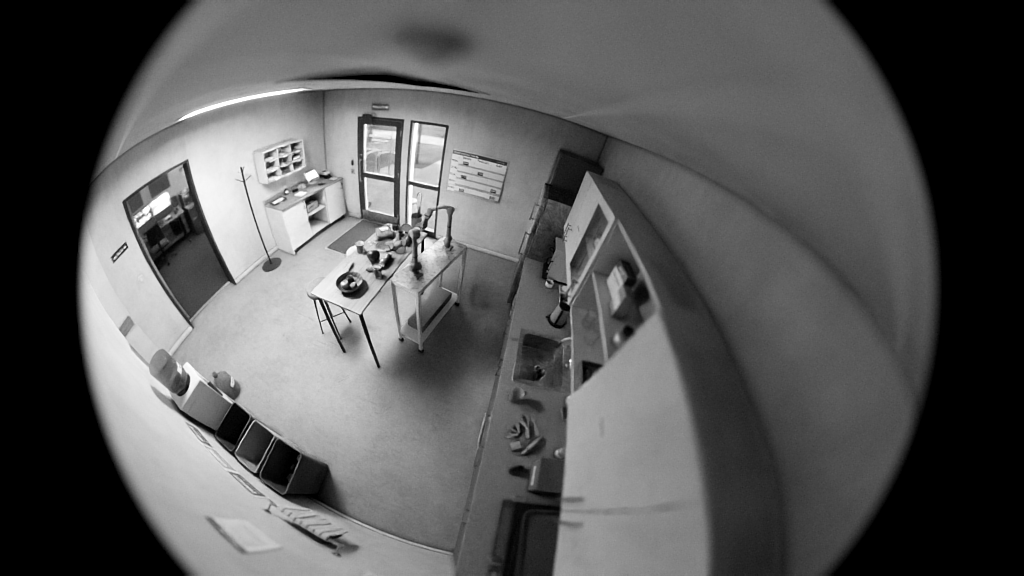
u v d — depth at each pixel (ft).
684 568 0.603
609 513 1.552
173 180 5.310
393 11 0.329
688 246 3.178
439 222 13.710
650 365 2.006
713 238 2.629
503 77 1.440
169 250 6.292
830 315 0.867
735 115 0.366
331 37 0.460
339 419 5.903
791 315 1.291
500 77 1.471
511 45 0.593
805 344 1.073
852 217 0.218
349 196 13.235
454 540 4.314
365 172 12.088
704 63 0.241
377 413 6.519
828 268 0.932
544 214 8.500
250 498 1.636
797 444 0.811
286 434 4.786
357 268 6.592
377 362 7.411
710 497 0.843
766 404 1.292
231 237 6.729
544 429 4.861
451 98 9.091
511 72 1.152
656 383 1.827
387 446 5.863
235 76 0.552
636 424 1.860
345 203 13.616
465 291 11.736
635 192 5.561
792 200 0.621
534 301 7.957
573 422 3.143
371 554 2.345
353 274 6.185
